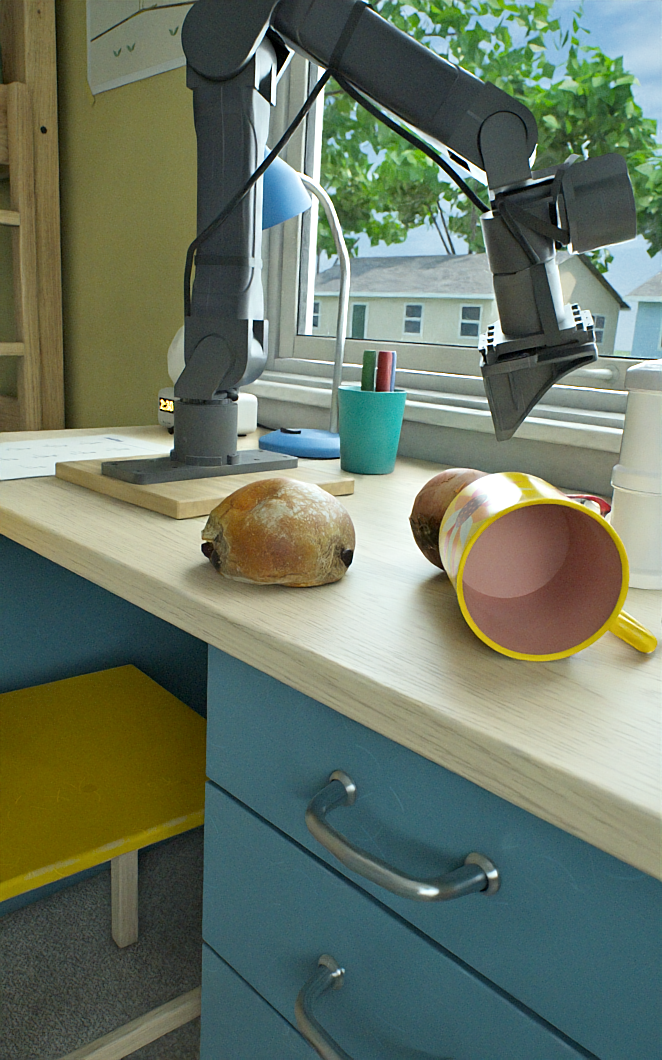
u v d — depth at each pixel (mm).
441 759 368
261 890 540
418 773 421
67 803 797
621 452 570
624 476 561
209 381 763
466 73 670
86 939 1204
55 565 1173
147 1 1418
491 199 725
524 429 939
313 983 479
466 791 399
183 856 1402
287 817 509
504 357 745
